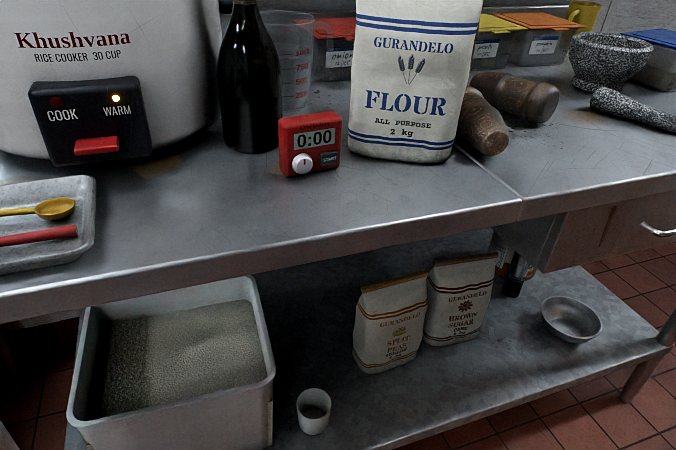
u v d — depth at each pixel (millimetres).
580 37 1028
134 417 775
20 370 1383
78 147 543
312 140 631
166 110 626
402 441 1008
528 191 652
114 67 559
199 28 628
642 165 736
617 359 1206
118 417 758
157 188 613
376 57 625
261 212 578
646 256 2022
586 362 1194
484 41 1067
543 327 1287
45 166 648
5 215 527
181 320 1030
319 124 623
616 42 1047
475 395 1098
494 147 703
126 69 568
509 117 879
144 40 565
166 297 1025
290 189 627
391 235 582
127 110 564
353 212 588
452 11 595
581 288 1428
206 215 567
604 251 804
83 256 494
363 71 643
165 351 957
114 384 890
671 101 999
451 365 1167
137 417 778
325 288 1376
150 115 614
